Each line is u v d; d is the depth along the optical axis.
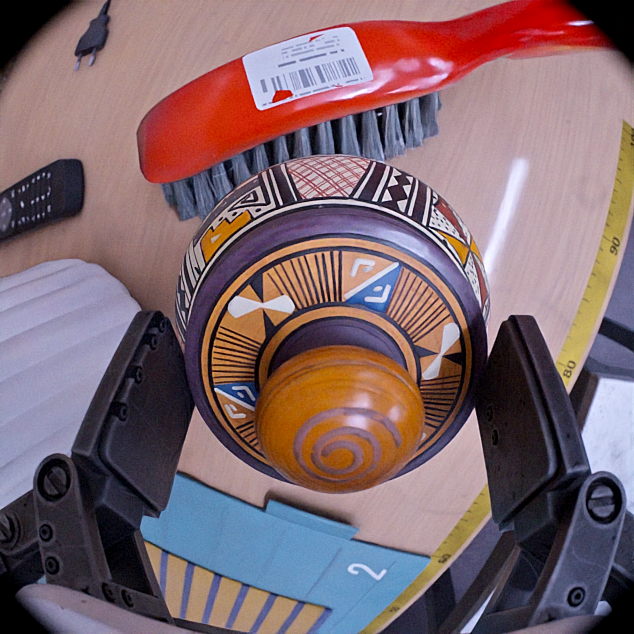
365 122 0.168
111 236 0.245
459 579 1.361
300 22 0.194
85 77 0.215
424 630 1.496
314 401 0.062
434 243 0.087
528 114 0.192
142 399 0.069
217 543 0.296
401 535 0.277
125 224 0.242
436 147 0.208
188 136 0.145
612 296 1.007
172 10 0.196
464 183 0.211
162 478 0.075
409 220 0.087
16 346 0.111
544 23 0.086
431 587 0.457
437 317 0.082
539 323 0.225
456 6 0.176
